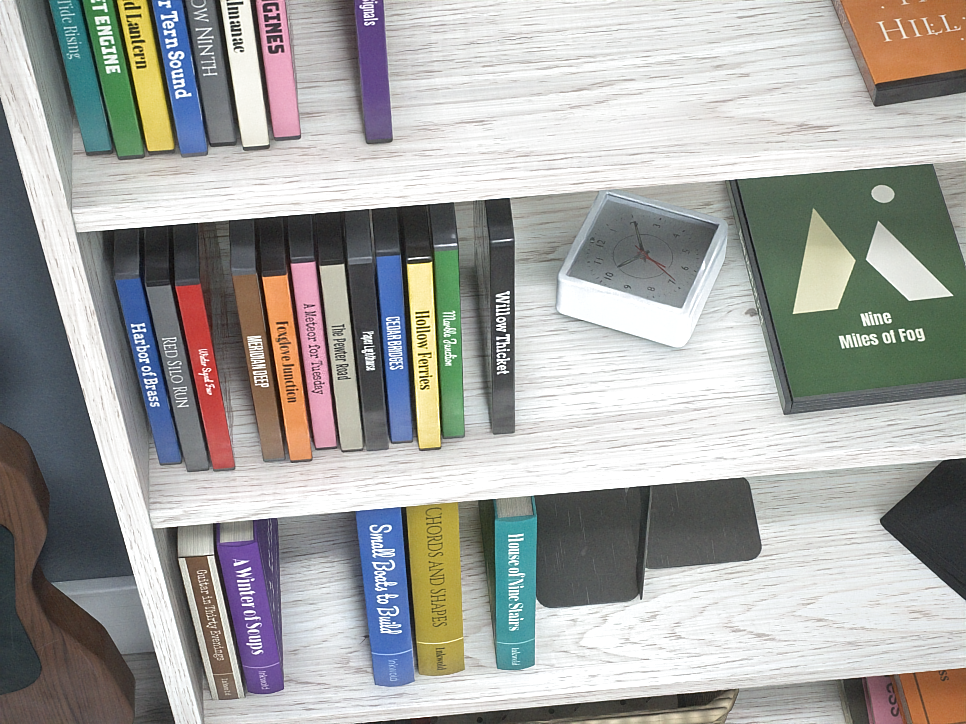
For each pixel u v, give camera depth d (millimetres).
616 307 1376
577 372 1384
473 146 1116
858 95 1133
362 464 1346
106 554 1881
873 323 1385
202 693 1573
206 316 1218
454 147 1116
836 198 1443
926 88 1123
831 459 1351
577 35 1159
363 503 1341
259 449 1353
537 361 1389
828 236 1425
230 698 1570
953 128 1119
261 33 1055
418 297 1224
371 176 1106
